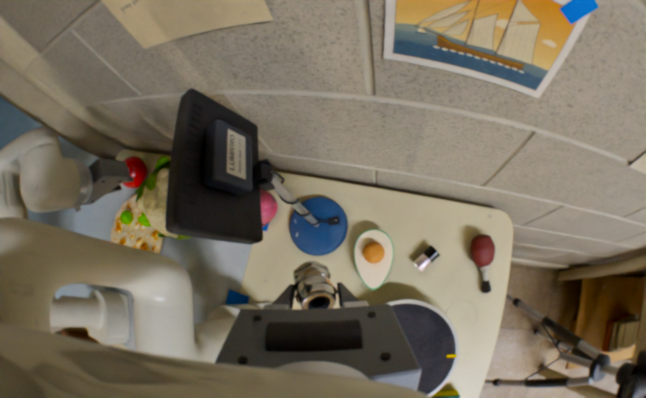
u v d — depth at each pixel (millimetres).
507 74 181
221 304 508
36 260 107
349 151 436
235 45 248
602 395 321
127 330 522
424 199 497
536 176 325
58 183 227
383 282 464
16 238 95
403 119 310
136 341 227
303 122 381
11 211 177
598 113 162
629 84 107
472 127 280
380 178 515
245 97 347
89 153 626
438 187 480
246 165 234
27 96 378
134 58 285
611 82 122
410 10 163
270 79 297
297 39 226
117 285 201
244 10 192
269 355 136
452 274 440
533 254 822
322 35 215
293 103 338
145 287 229
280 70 278
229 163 215
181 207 183
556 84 166
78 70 319
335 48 228
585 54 120
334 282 482
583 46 115
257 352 138
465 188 449
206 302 515
